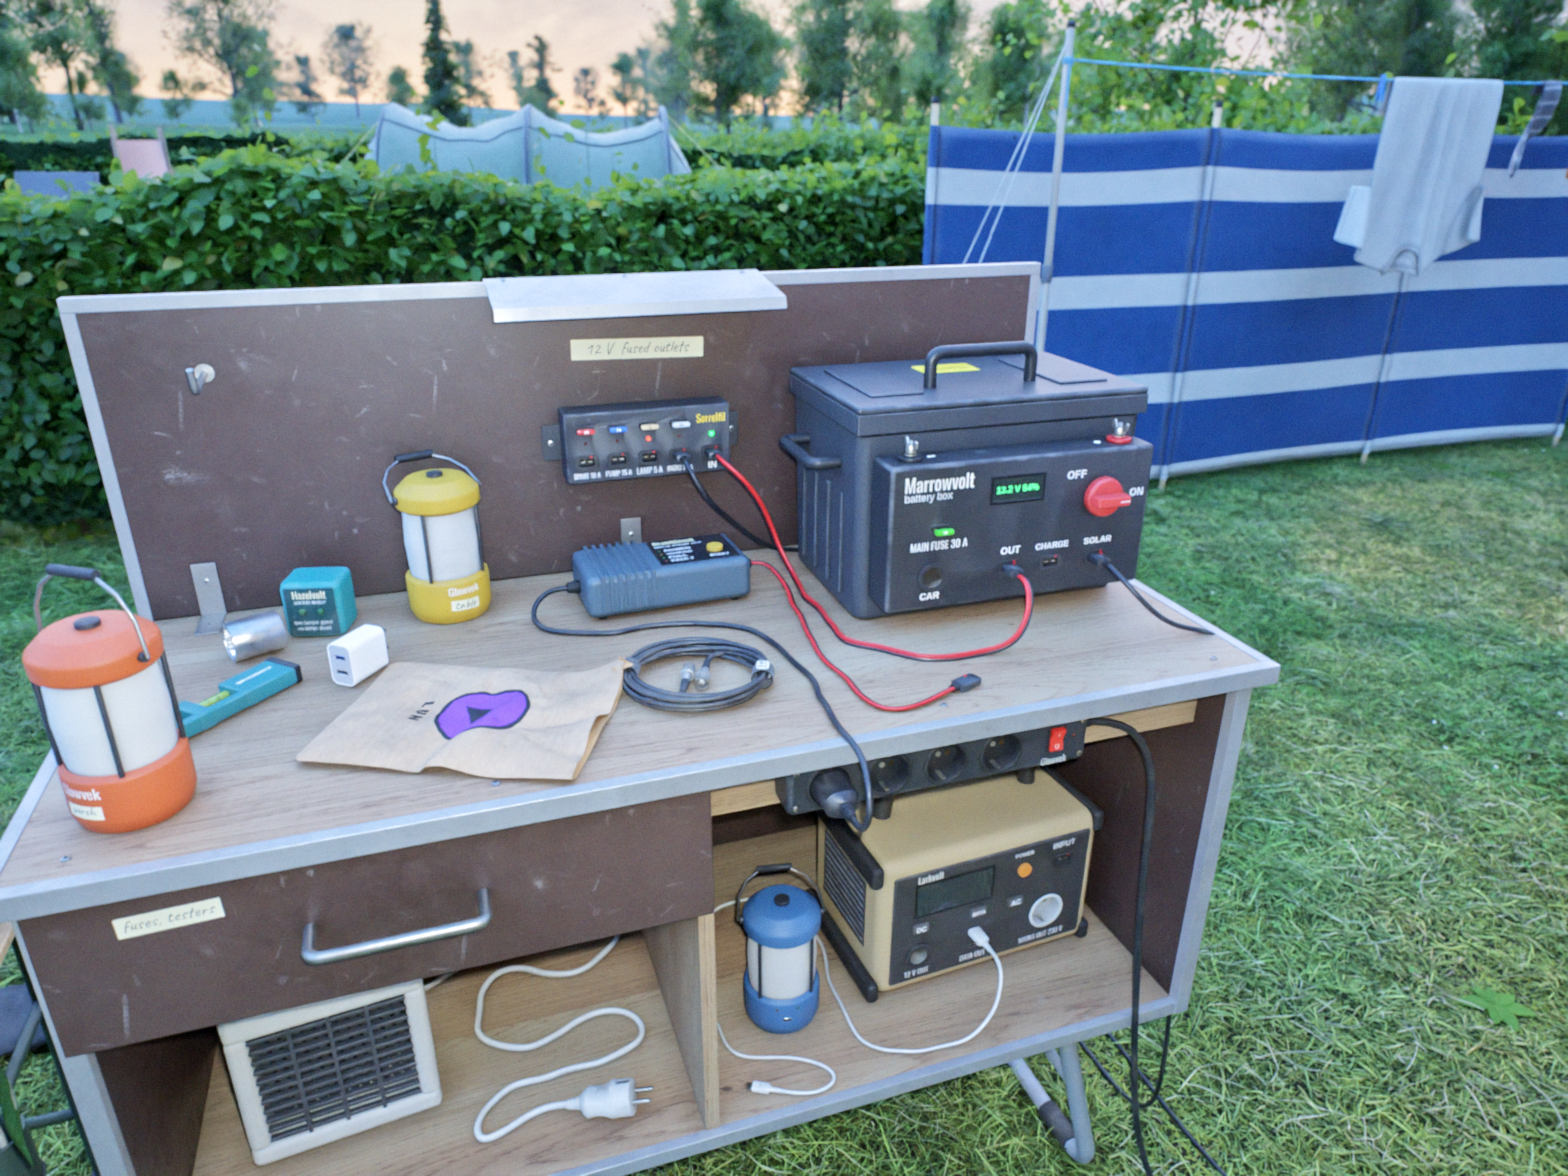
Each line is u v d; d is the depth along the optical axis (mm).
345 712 939
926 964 1218
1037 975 1257
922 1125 1414
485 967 1267
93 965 767
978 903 1213
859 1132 1404
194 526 1105
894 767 982
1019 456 1058
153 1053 949
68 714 743
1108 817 1301
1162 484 3930
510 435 1176
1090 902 1365
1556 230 4133
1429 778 2190
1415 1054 1500
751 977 1168
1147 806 1103
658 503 1264
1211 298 3703
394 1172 1015
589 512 1240
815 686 986
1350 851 1933
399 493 1077
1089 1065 1507
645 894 905
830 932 1287
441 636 1096
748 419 1261
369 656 1003
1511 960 1685
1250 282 3726
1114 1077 1488
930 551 1063
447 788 839
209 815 805
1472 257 4070
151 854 761
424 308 1098
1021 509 1078
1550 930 1750
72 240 2901
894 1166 1347
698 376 1221
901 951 1194
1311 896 1836
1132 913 1278
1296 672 2626
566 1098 1094
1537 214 4078
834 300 1240
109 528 3324
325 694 981
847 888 1241
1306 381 3989
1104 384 1134
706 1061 1022
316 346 1078
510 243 3330
